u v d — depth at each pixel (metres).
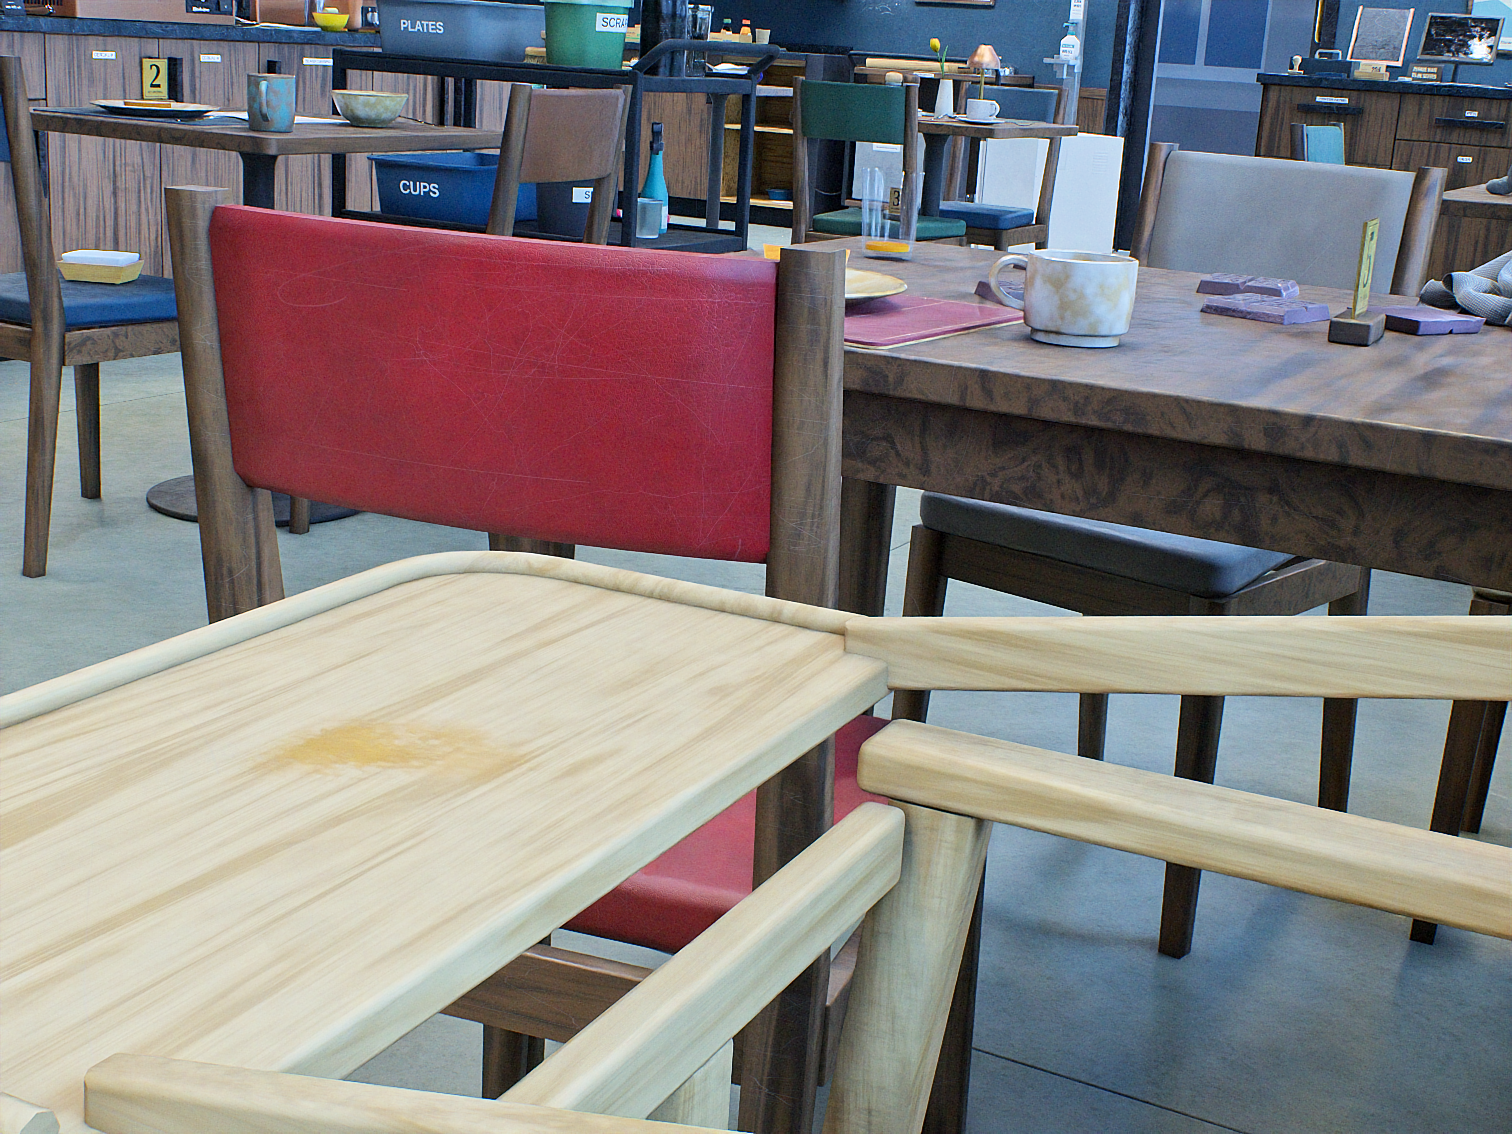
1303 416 1.258
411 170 4.314
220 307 1.093
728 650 0.745
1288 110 7.483
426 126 3.909
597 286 0.988
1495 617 0.653
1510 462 1.203
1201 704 2.118
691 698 0.689
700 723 0.664
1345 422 1.246
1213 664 0.690
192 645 0.696
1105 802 0.675
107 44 5.300
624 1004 0.551
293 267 1.052
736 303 0.979
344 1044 0.454
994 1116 1.835
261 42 5.807
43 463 3.305
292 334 1.069
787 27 10.693
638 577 0.812
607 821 0.577
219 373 1.112
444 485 1.060
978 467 1.429
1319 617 0.679
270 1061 0.434
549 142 3.438
